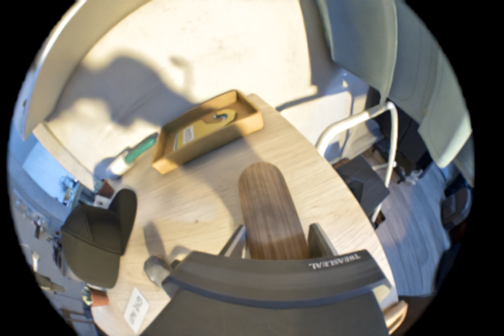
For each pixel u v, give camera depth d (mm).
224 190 177
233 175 188
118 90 204
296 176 159
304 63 295
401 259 293
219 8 145
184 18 144
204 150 223
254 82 319
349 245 92
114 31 87
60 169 1058
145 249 150
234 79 300
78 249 70
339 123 200
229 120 247
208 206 169
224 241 137
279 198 115
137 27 114
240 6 148
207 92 306
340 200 123
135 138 321
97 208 159
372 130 883
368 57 140
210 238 143
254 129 222
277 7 154
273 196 118
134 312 76
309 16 170
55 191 816
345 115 508
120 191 253
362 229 95
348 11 76
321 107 440
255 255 93
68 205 684
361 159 440
